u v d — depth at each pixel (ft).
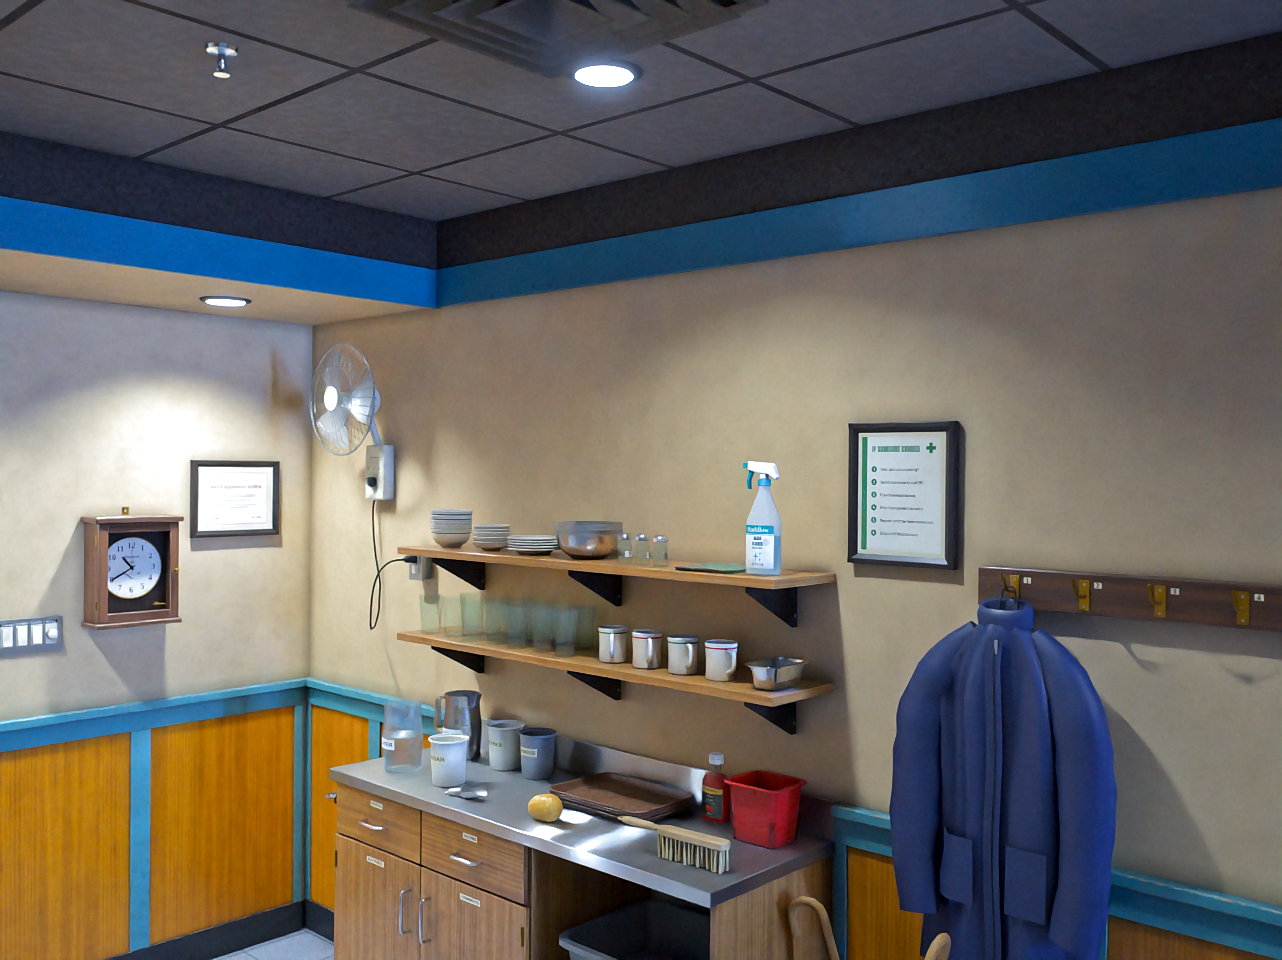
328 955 14.144
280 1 6.980
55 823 12.660
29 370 12.436
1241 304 7.483
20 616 12.400
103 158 10.371
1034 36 7.423
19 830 12.386
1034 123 8.376
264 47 7.748
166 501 13.576
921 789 8.523
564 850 9.365
